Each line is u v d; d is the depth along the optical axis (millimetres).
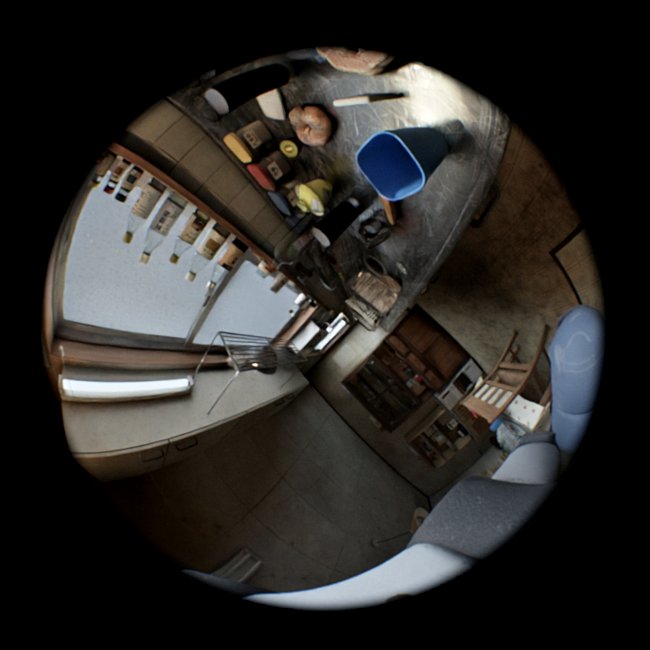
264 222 456
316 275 916
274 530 491
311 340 1317
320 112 93
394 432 2247
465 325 1404
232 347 966
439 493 1539
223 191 288
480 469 1264
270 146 230
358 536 651
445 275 1149
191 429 434
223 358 872
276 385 1153
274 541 402
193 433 429
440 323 1920
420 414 2159
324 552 419
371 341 2653
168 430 348
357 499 1134
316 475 1202
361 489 1311
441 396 1768
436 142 58
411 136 54
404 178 113
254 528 440
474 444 1636
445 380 1816
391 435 2253
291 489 910
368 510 1026
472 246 686
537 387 364
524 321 592
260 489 759
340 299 1404
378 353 2571
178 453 426
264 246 532
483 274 758
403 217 227
